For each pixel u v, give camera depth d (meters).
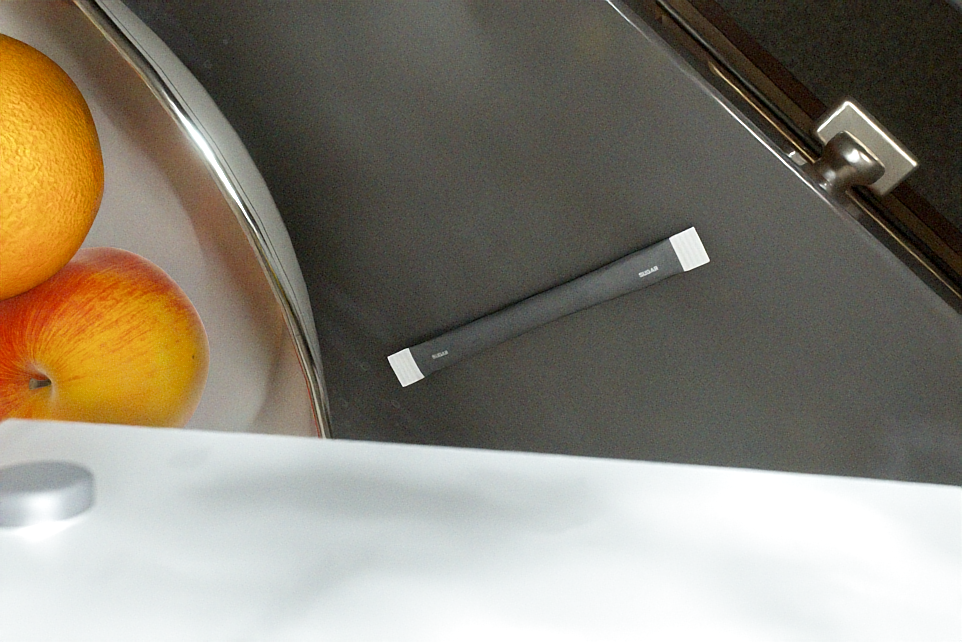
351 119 0.291
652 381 0.307
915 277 0.277
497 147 0.286
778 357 0.295
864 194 0.901
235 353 0.323
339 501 0.054
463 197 0.294
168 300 0.289
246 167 0.211
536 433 0.324
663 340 0.300
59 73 0.258
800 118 0.956
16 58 0.247
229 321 0.319
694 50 0.426
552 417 0.320
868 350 0.288
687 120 0.271
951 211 1.087
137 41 0.176
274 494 0.055
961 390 0.287
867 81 1.049
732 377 0.300
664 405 0.309
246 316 0.316
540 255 0.297
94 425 0.067
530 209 0.291
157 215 0.310
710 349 0.298
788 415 0.302
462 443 0.331
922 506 0.059
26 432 0.064
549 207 0.290
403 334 0.318
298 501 0.054
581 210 0.288
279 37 0.286
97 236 0.318
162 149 0.298
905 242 0.460
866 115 0.329
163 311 0.283
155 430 0.066
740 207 0.278
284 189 0.306
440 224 0.300
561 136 0.280
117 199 0.311
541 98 0.277
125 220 0.313
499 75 0.277
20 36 0.292
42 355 0.265
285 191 0.306
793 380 0.297
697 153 0.274
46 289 0.270
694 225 0.283
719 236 0.283
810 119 0.954
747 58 0.943
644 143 0.276
